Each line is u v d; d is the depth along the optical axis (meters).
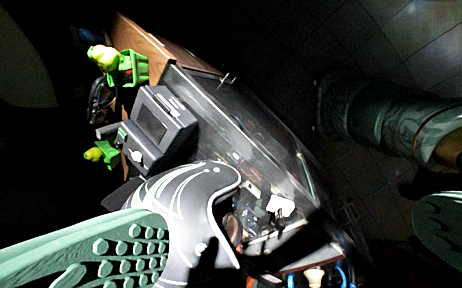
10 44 0.203
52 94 0.270
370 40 0.662
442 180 0.623
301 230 0.310
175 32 0.524
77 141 1.635
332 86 0.646
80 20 0.221
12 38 0.201
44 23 0.202
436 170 0.212
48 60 0.227
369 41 0.668
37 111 1.225
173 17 0.942
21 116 0.676
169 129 0.234
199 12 0.885
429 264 0.988
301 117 1.035
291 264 0.393
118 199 0.353
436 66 0.598
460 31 0.543
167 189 0.186
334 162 1.104
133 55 0.213
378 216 1.181
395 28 0.584
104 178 1.987
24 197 1.143
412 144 0.233
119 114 0.356
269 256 0.401
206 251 0.141
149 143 0.260
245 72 1.010
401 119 0.266
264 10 0.783
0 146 1.246
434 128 0.189
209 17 0.889
